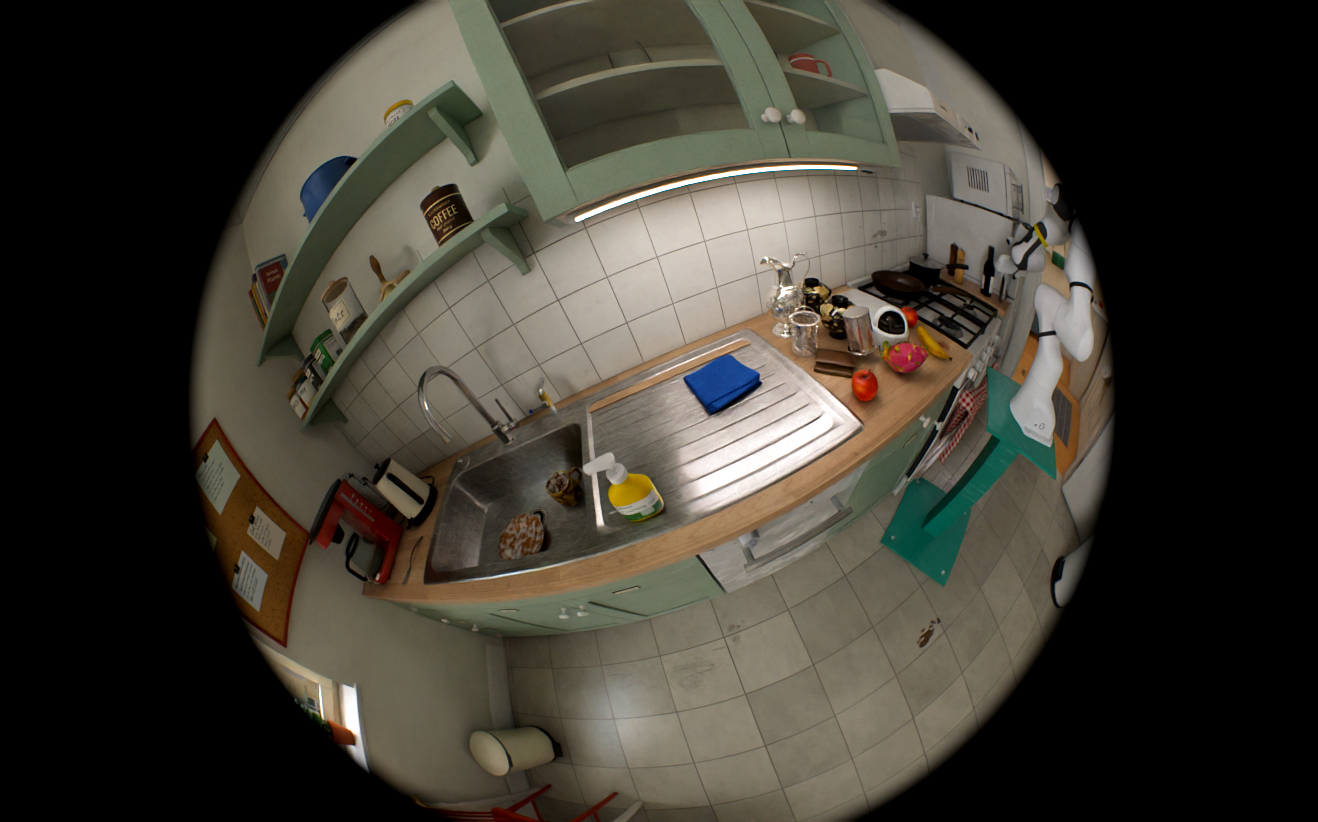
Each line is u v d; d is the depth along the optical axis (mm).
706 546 393
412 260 475
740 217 640
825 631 670
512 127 217
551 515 736
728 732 458
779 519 471
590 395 819
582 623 809
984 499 575
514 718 580
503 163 423
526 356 749
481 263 558
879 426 404
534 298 658
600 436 672
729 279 754
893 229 707
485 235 401
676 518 438
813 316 590
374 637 343
